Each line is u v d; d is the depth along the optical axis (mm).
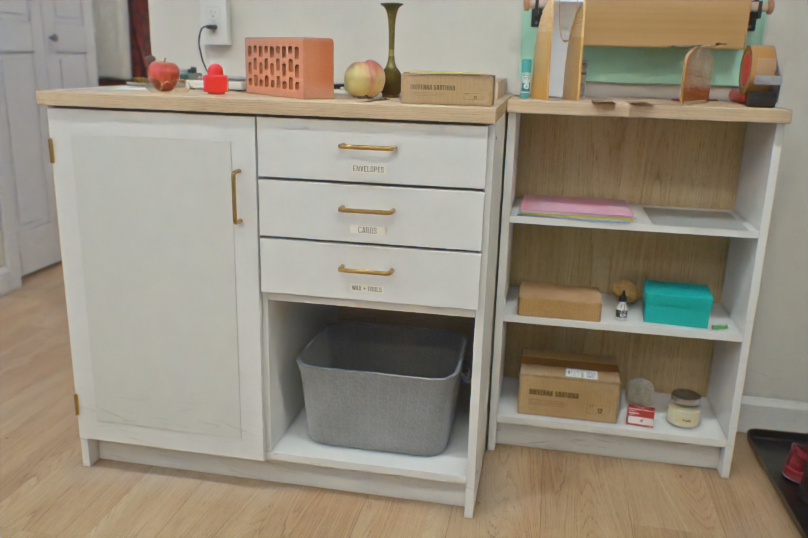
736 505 1682
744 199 1773
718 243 1885
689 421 1803
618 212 1700
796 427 1985
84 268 1608
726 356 1826
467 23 1891
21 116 3090
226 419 1639
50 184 3299
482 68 1913
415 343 1873
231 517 1591
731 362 1776
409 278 1475
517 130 1787
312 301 1547
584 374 1840
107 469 1759
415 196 1430
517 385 2034
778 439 1971
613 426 1820
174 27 2039
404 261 1468
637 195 1892
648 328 1732
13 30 3002
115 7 4030
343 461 1633
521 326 2041
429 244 1449
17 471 1741
